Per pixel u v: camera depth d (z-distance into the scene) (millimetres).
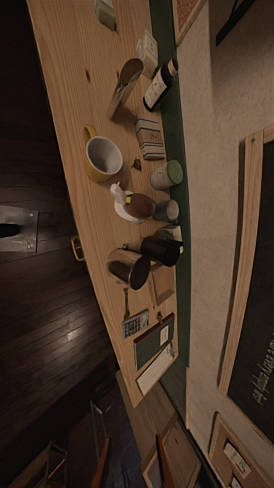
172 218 429
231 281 382
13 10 650
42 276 973
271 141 222
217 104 289
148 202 321
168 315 620
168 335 619
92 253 346
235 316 373
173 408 1098
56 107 247
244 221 297
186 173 423
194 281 527
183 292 586
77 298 1173
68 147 274
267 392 333
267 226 264
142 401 1181
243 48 219
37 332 984
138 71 224
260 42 199
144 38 306
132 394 539
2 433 881
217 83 275
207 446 748
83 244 328
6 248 805
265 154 236
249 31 205
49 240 979
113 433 1740
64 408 1197
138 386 554
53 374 1095
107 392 1552
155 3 324
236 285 351
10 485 920
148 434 963
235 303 365
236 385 428
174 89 359
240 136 270
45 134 860
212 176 356
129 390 521
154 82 318
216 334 479
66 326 1132
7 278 833
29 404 988
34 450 1047
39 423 1054
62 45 234
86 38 258
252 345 349
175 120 390
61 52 235
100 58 283
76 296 1166
